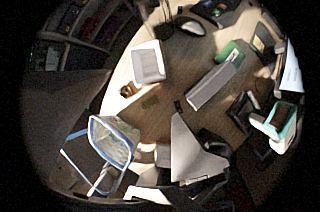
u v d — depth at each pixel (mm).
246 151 773
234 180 1126
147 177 271
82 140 923
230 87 200
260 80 160
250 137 803
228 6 102
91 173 638
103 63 1257
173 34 200
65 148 598
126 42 1102
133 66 199
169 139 279
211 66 201
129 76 258
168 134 275
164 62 194
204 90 123
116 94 283
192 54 205
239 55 153
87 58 845
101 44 1070
